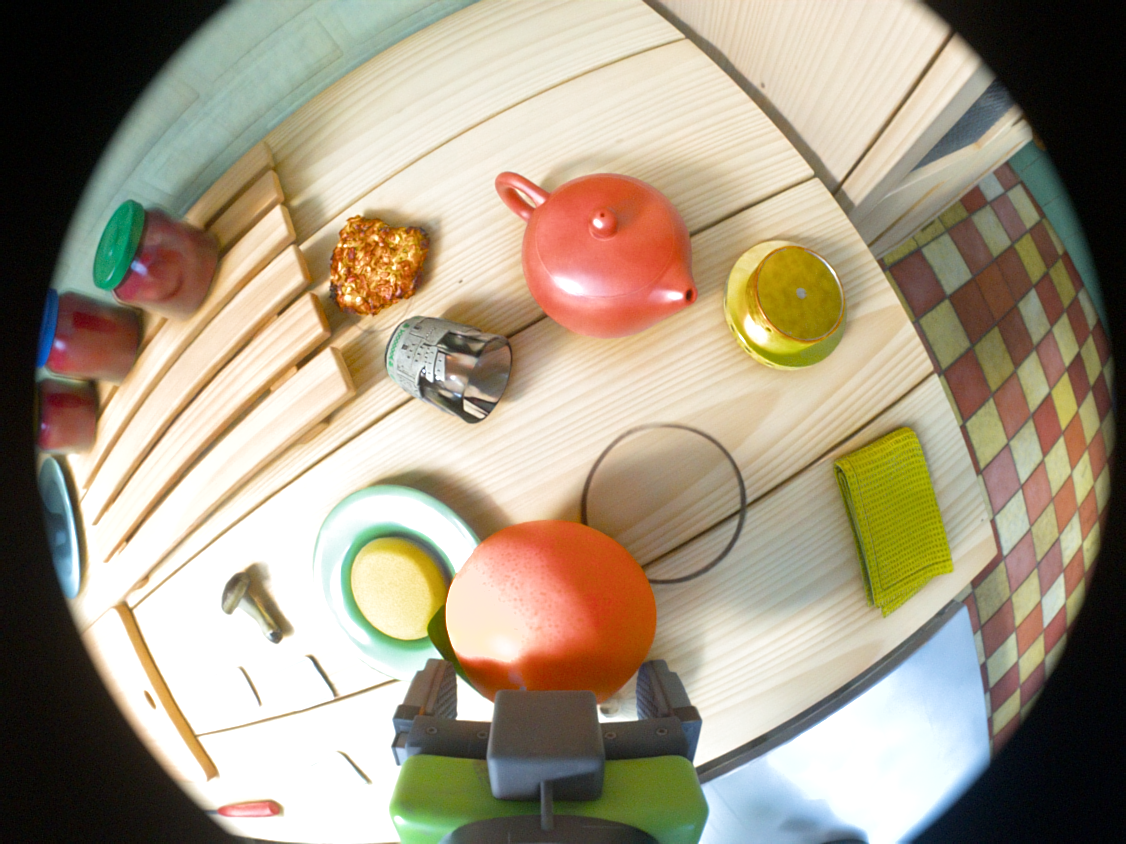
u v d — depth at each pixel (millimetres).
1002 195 1008
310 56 278
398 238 282
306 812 287
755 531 269
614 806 106
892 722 282
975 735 265
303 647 293
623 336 257
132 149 218
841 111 239
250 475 280
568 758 107
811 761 288
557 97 296
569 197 227
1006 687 915
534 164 294
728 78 285
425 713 158
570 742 113
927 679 281
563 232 224
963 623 281
